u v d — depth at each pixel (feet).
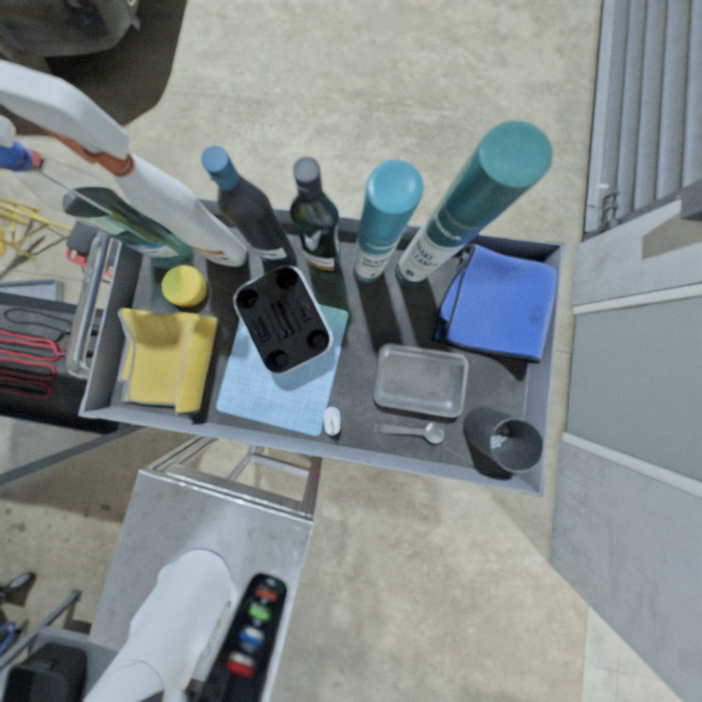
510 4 4.569
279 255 1.160
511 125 0.506
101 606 1.390
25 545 4.113
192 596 1.181
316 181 0.635
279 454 4.076
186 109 4.647
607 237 3.666
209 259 1.294
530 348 1.084
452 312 1.209
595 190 4.092
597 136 4.174
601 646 3.677
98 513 4.110
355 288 1.282
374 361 1.248
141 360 1.250
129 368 1.260
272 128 4.550
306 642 3.833
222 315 1.297
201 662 1.171
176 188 0.781
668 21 3.387
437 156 4.386
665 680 2.439
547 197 4.252
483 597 3.790
